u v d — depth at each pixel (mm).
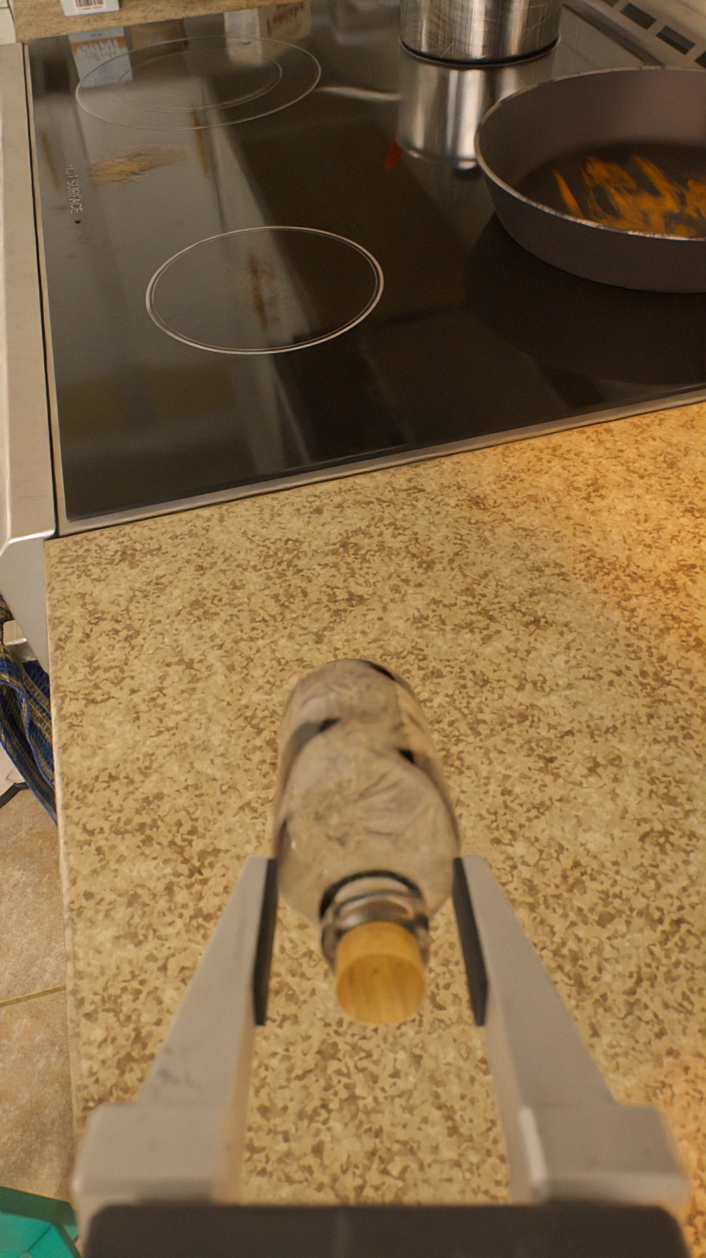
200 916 292
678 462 426
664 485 416
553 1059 117
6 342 524
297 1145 248
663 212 572
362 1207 89
